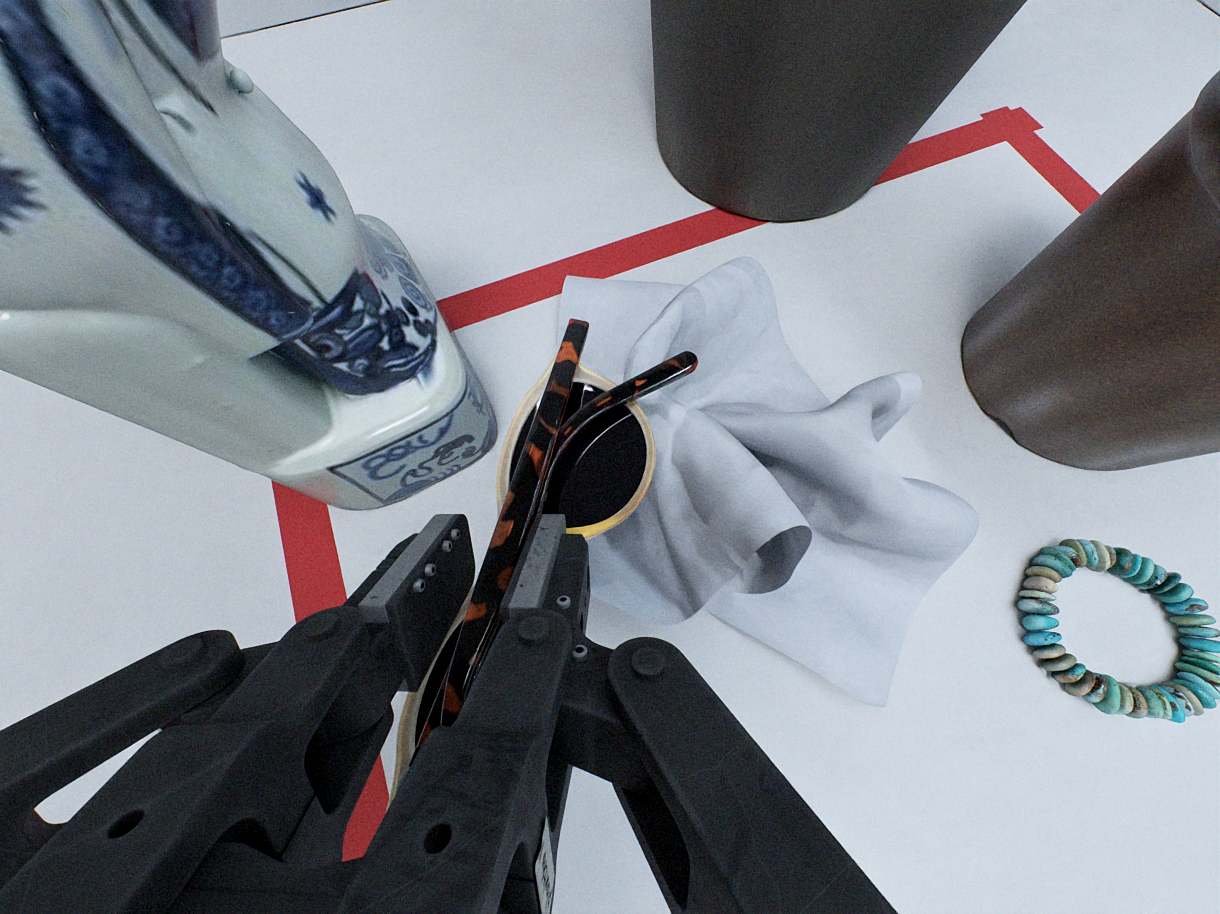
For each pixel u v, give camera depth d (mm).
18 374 102
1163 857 178
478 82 338
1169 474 232
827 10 184
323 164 140
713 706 56
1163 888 175
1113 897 174
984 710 196
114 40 75
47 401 248
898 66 201
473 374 213
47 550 220
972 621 208
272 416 149
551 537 97
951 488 230
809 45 196
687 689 58
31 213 79
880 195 298
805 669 202
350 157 311
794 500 211
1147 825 182
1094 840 180
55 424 243
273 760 51
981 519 225
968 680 200
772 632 196
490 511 227
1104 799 185
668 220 291
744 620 200
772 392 247
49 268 87
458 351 193
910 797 185
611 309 255
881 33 188
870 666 189
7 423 244
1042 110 326
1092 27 359
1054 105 328
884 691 187
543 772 53
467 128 321
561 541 102
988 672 201
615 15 365
